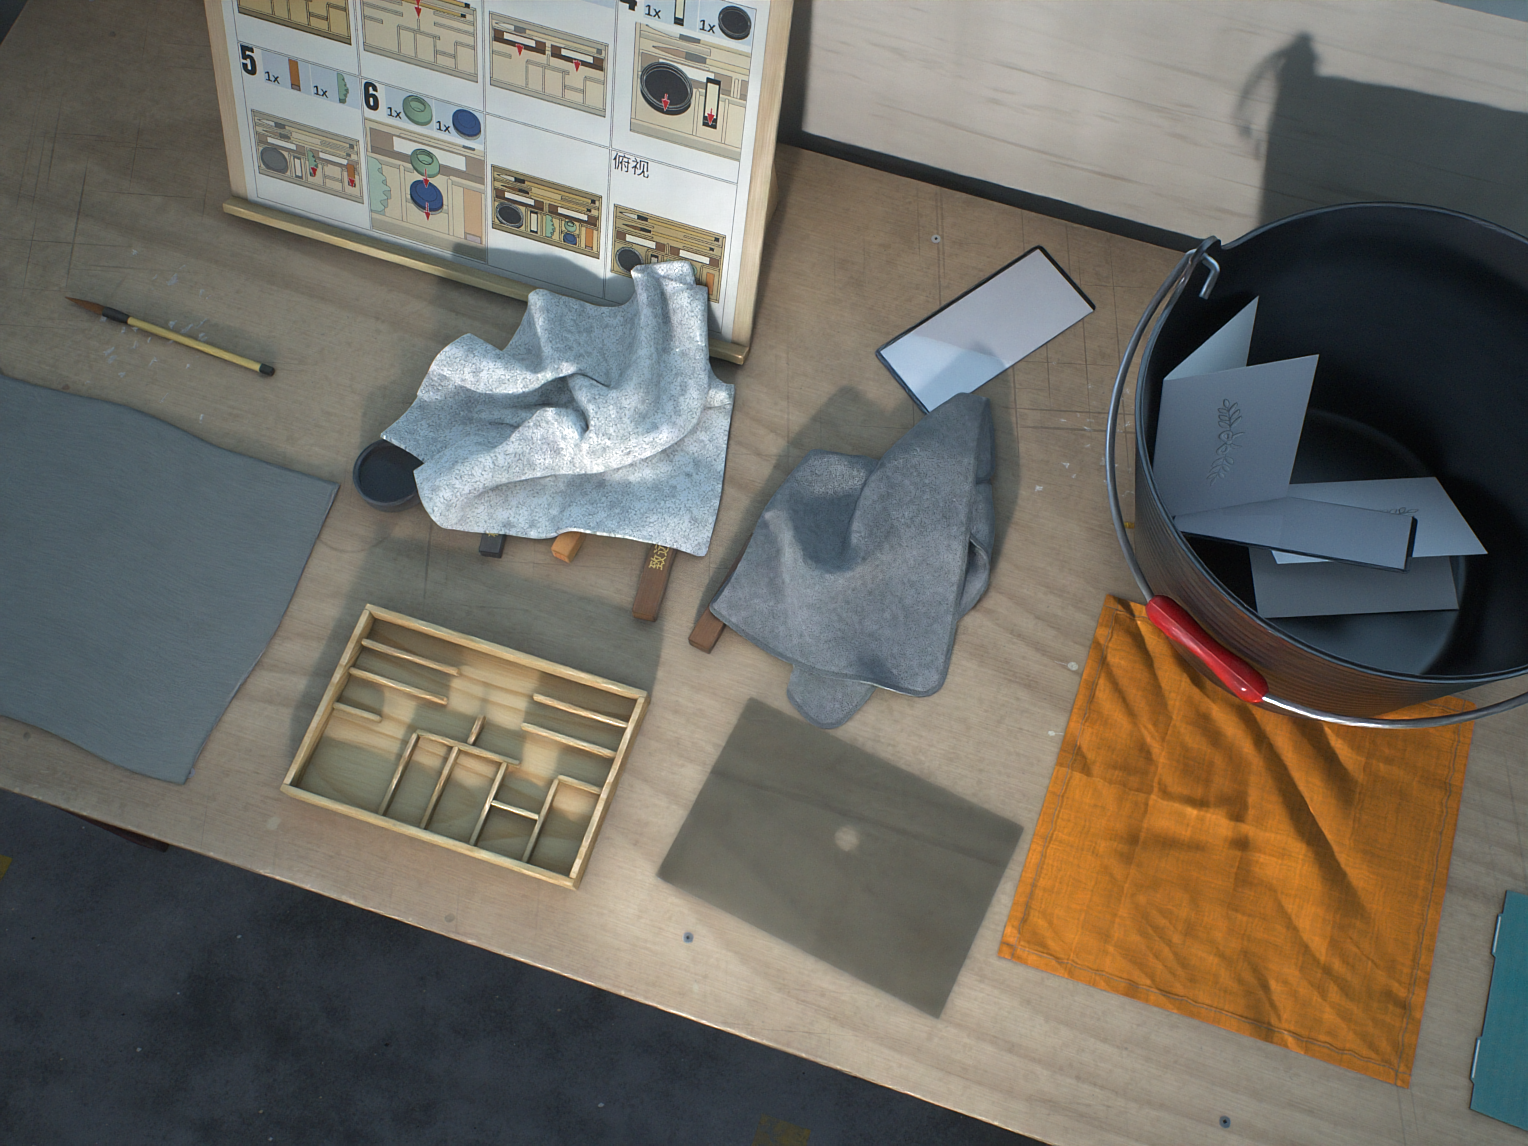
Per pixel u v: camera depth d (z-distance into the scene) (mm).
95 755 1147
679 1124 1812
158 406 1245
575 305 1233
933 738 1145
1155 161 1227
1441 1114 1053
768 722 1151
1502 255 1039
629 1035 1846
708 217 1182
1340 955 1088
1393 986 1081
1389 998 1078
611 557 1197
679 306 1218
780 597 1176
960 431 1208
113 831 1823
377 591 1189
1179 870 1109
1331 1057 1065
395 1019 1856
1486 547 1166
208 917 1900
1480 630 1137
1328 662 927
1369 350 1153
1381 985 1081
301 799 1128
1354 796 1127
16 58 1362
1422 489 1184
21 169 1323
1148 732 1144
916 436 1210
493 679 1160
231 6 1187
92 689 1162
